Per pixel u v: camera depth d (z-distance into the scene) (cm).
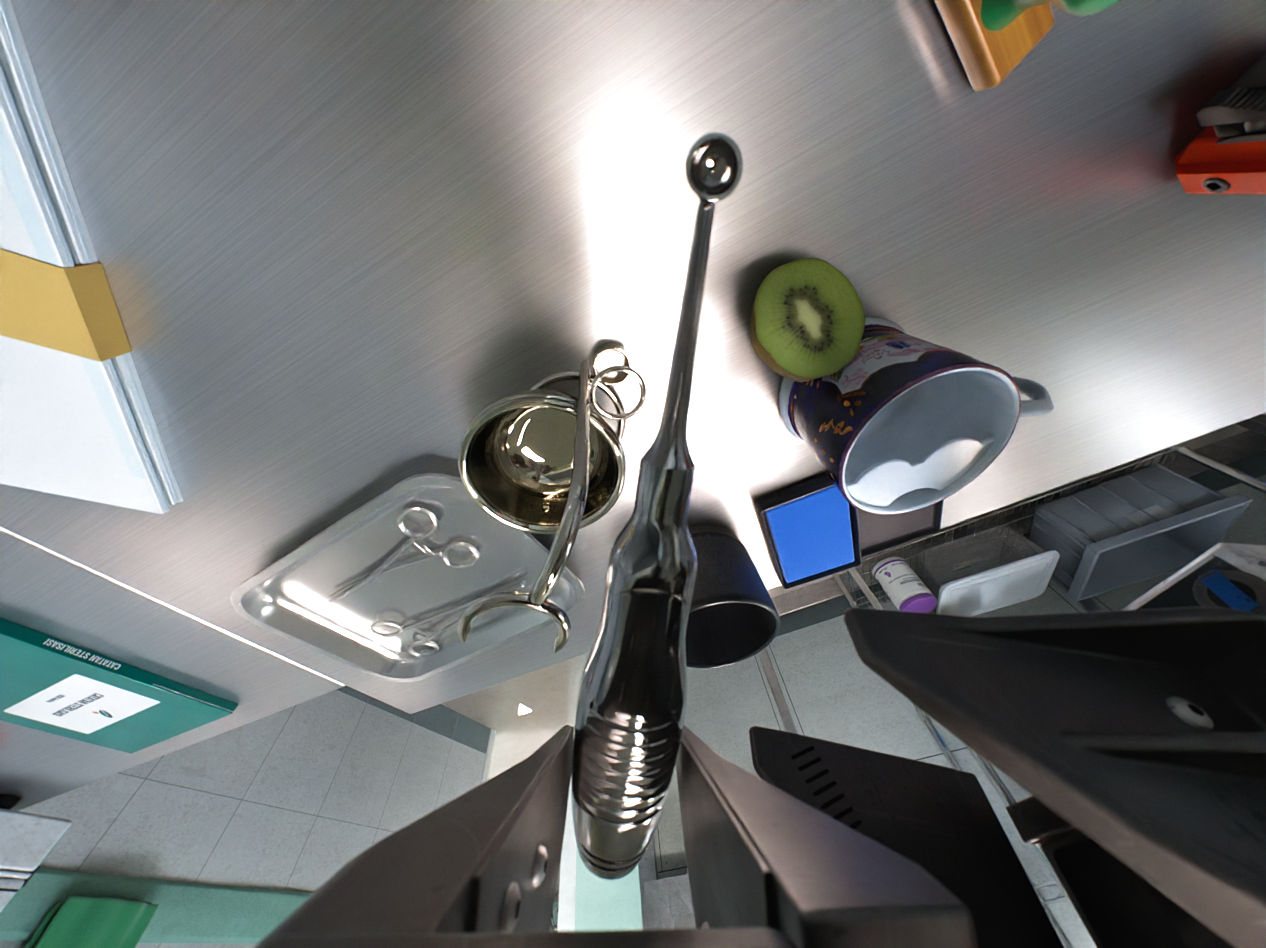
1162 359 25.7
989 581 127.2
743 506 30.8
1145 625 7.3
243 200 16.8
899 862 5.1
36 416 20.1
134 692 41.3
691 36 14.9
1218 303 23.5
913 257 20.6
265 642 36.4
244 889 127.8
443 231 18.1
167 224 17.0
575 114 16.0
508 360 22.1
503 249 18.8
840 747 11.9
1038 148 18.0
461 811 6.5
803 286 18.7
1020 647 7.9
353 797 168.6
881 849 5.4
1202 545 121.5
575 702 240.9
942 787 11.7
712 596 25.3
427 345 21.2
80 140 15.1
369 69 14.7
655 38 14.9
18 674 37.6
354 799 168.6
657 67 15.4
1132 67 16.5
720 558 28.0
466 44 14.6
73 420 20.4
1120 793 5.8
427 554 30.1
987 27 14.3
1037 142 17.9
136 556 28.6
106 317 18.4
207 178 16.2
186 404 22.0
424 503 27.8
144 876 111.9
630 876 255.2
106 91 14.4
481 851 5.4
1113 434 29.4
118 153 15.5
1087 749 6.2
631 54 15.1
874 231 19.6
